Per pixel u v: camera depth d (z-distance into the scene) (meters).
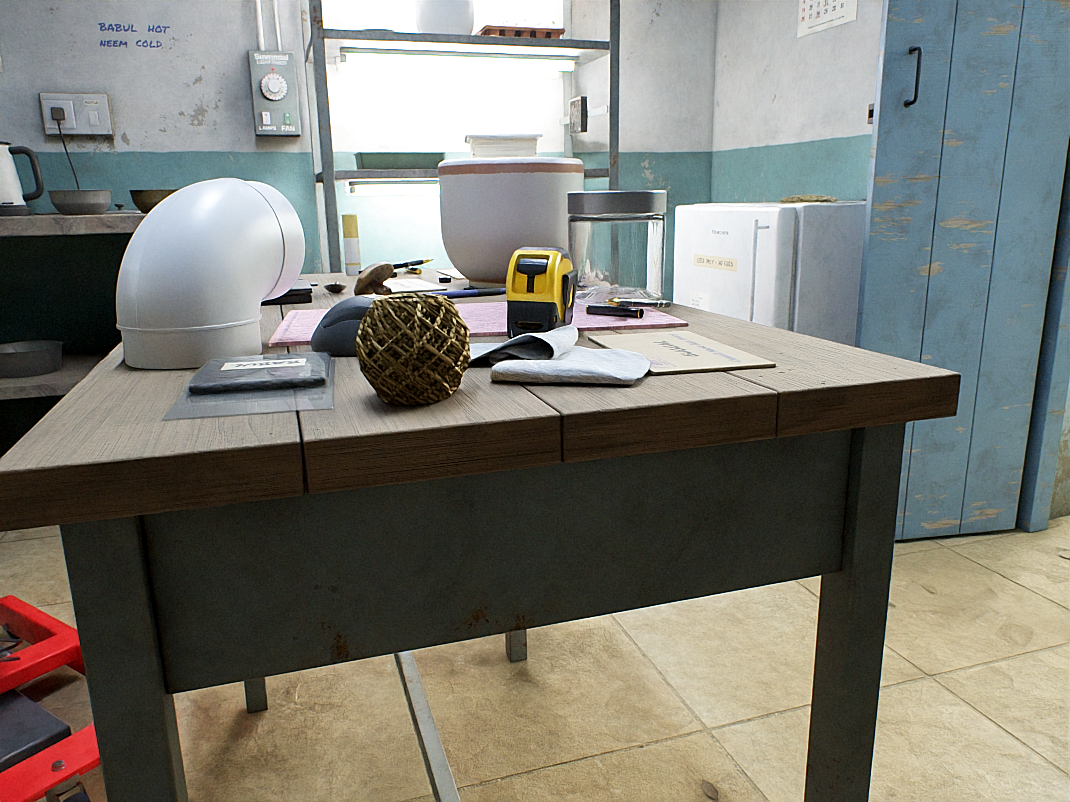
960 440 2.028
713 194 3.397
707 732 1.363
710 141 3.361
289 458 0.408
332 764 1.299
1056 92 1.847
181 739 1.366
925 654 1.578
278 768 1.292
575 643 1.639
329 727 1.391
